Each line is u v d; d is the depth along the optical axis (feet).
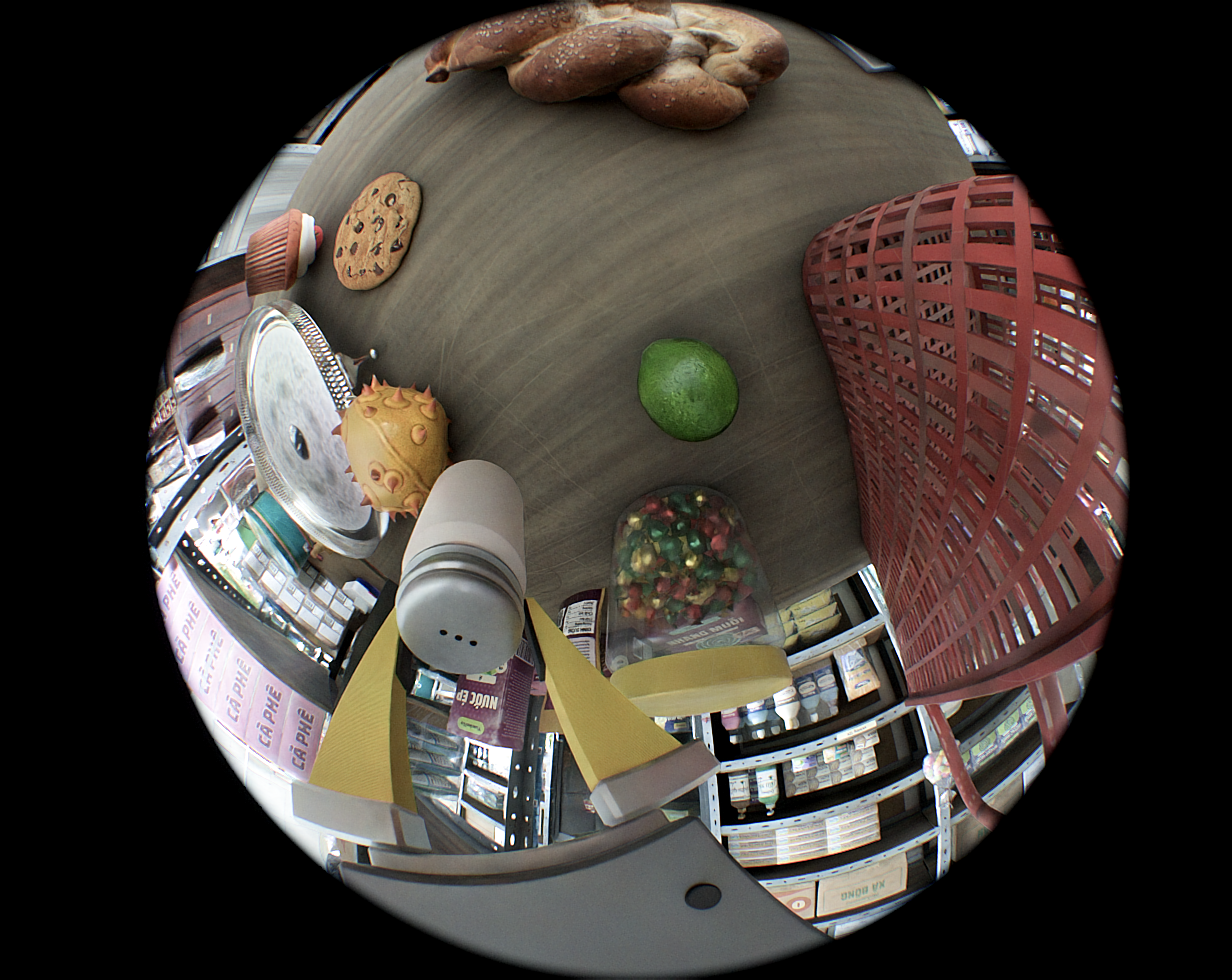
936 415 0.204
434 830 0.560
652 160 0.275
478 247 0.363
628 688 0.401
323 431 0.467
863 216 0.184
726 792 2.390
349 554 0.727
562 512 0.788
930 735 1.030
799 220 0.329
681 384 0.406
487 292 0.427
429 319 0.439
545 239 0.374
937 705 0.269
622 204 0.339
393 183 0.180
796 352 0.513
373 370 0.483
